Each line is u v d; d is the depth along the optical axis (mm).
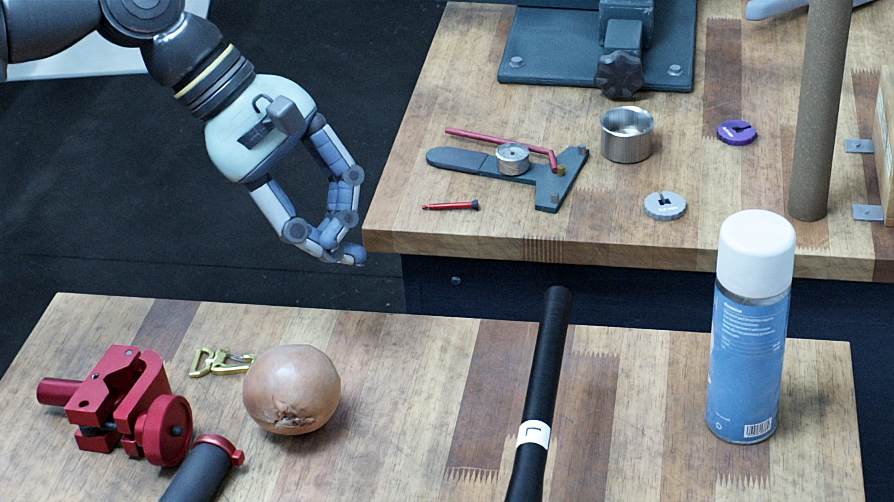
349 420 1114
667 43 1613
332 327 1207
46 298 2529
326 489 1053
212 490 1031
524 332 1206
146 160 2905
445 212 1350
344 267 2617
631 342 1197
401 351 1183
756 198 1378
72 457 1076
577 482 1062
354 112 3074
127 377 1102
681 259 1319
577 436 1103
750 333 1032
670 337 1203
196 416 1115
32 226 2709
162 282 2572
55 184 2828
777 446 1097
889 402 1428
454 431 1105
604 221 1342
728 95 1541
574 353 1184
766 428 1095
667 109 1515
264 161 1055
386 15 3453
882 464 1479
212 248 2659
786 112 1513
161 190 2816
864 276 1313
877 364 1401
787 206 1367
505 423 1113
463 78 1563
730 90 1550
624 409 1129
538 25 1645
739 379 1059
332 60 3264
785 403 1137
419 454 1084
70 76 3177
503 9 1703
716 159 1434
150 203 2778
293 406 1054
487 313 1403
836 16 1220
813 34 1237
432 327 1209
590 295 1379
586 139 1462
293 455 1081
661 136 1469
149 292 2548
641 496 1051
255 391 1058
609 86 1511
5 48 960
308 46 3317
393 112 3076
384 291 2560
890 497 1506
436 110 1506
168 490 1013
